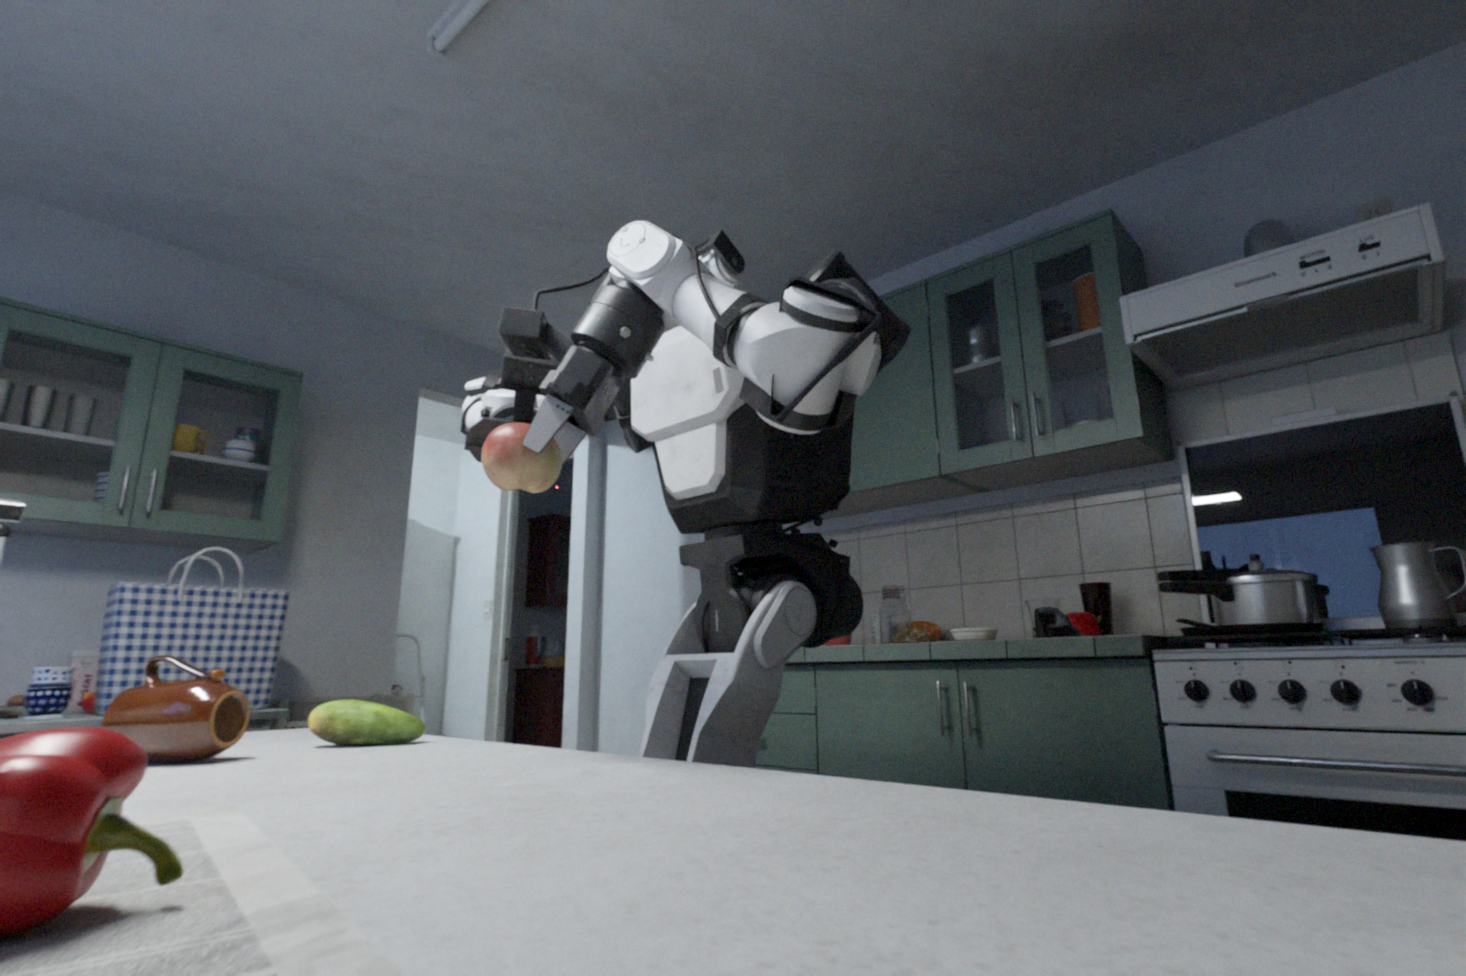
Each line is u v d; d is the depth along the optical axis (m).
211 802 0.590
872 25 1.805
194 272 2.717
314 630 2.818
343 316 3.092
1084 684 1.676
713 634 1.037
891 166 2.319
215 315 2.745
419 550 4.750
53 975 0.251
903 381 2.437
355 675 2.899
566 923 0.295
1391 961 0.245
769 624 0.978
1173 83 2.004
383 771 0.756
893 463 2.410
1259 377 2.047
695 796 0.579
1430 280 1.563
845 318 0.695
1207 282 1.759
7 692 2.185
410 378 3.265
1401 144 1.933
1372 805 1.685
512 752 0.909
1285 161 2.101
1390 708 1.319
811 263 2.871
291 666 2.741
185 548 2.561
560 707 4.882
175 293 2.663
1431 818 1.619
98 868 0.322
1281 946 0.259
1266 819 1.805
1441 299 1.648
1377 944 0.259
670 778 0.674
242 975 0.249
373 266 2.839
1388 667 1.330
